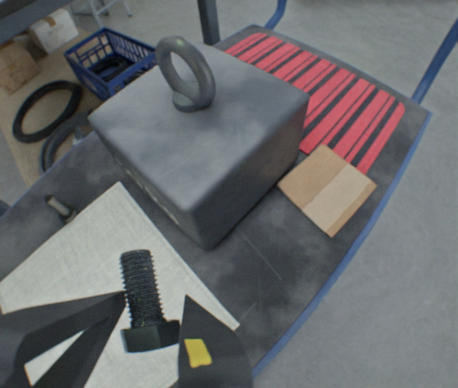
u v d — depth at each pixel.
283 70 0.554
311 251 0.369
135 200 0.429
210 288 0.355
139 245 0.390
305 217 0.394
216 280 0.359
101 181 0.452
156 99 0.321
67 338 0.079
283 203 0.408
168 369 0.303
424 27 1.726
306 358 0.779
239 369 0.059
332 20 1.751
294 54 0.583
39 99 1.206
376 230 0.972
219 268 0.367
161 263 0.375
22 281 0.368
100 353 0.101
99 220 0.415
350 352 0.771
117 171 0.460
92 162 0.475
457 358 0.706
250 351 0.311
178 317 0.337
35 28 1.290
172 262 0.375
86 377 0.087
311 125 0.473
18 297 0.354
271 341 0.315
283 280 0.353
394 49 1.553
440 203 0.997
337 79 0.532
